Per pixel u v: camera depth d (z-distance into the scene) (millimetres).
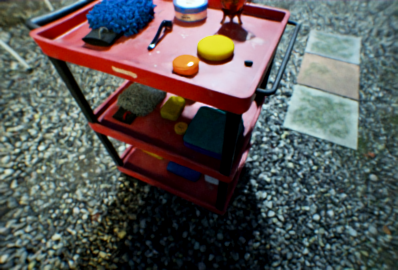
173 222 1146
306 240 1078
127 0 692
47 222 1142
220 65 554
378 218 1149
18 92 1760
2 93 1748
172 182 1122
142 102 913
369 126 1533
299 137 1470
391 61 1981
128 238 1103
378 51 2093
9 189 1260
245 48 600
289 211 1191
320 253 1042
